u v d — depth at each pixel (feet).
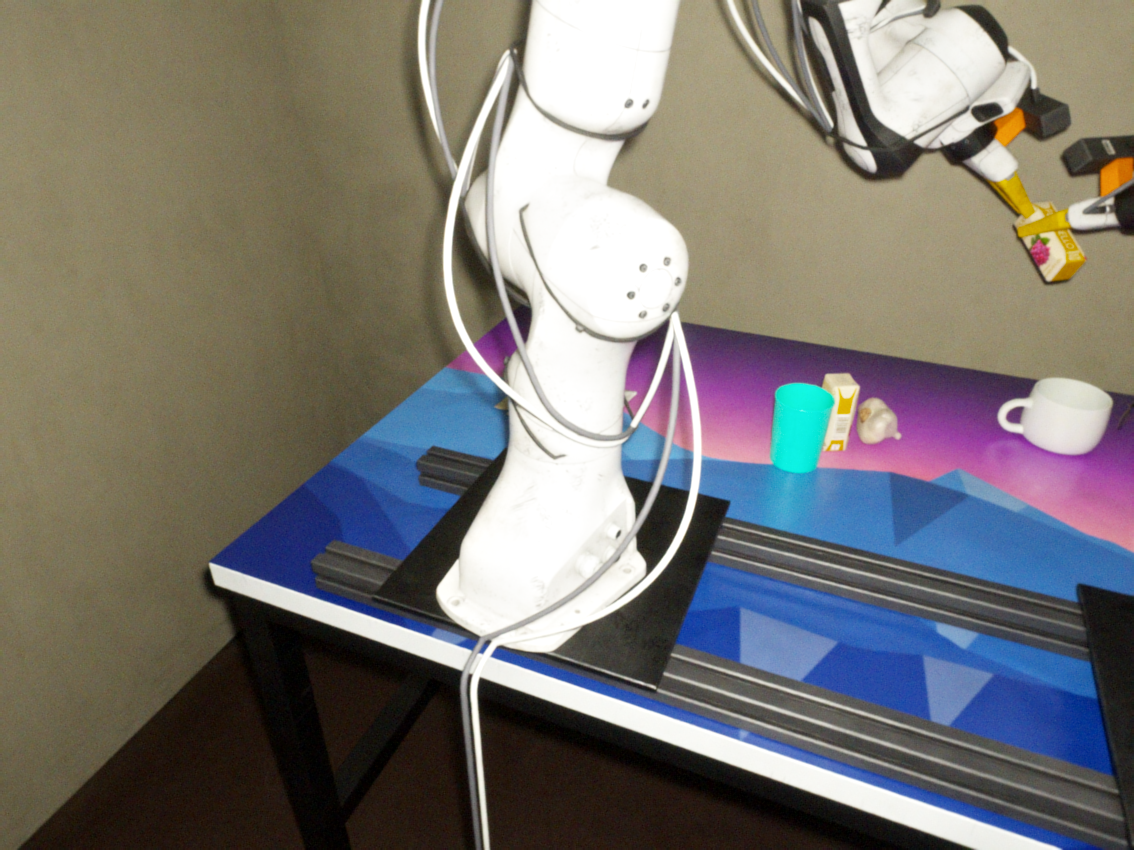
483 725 5.119
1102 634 2.393
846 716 2.185
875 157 2.763
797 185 4.320
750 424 3.751
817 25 2.438
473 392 4.017
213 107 4.648
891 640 2.572
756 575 2.840
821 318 4.629
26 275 3.801
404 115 5.000
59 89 3.776
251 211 5.091
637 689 2.363
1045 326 4.197
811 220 4.382
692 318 4.936
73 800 4.659
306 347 5.874
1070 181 3.839
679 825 4.535
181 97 4.427
